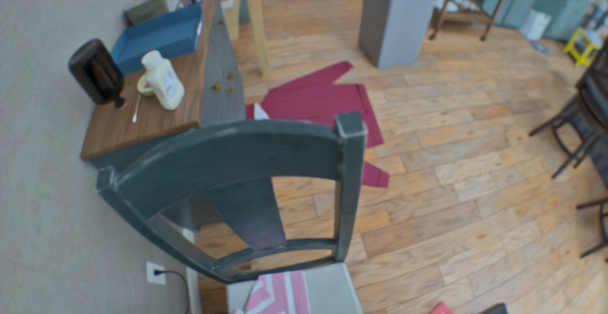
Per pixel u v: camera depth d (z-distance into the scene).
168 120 0.535
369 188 1.340
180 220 1.010
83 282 0.408
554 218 1.249
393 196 1.320
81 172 0.499
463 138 1.514
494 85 1.793
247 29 2.042
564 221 1.236
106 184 0.265
